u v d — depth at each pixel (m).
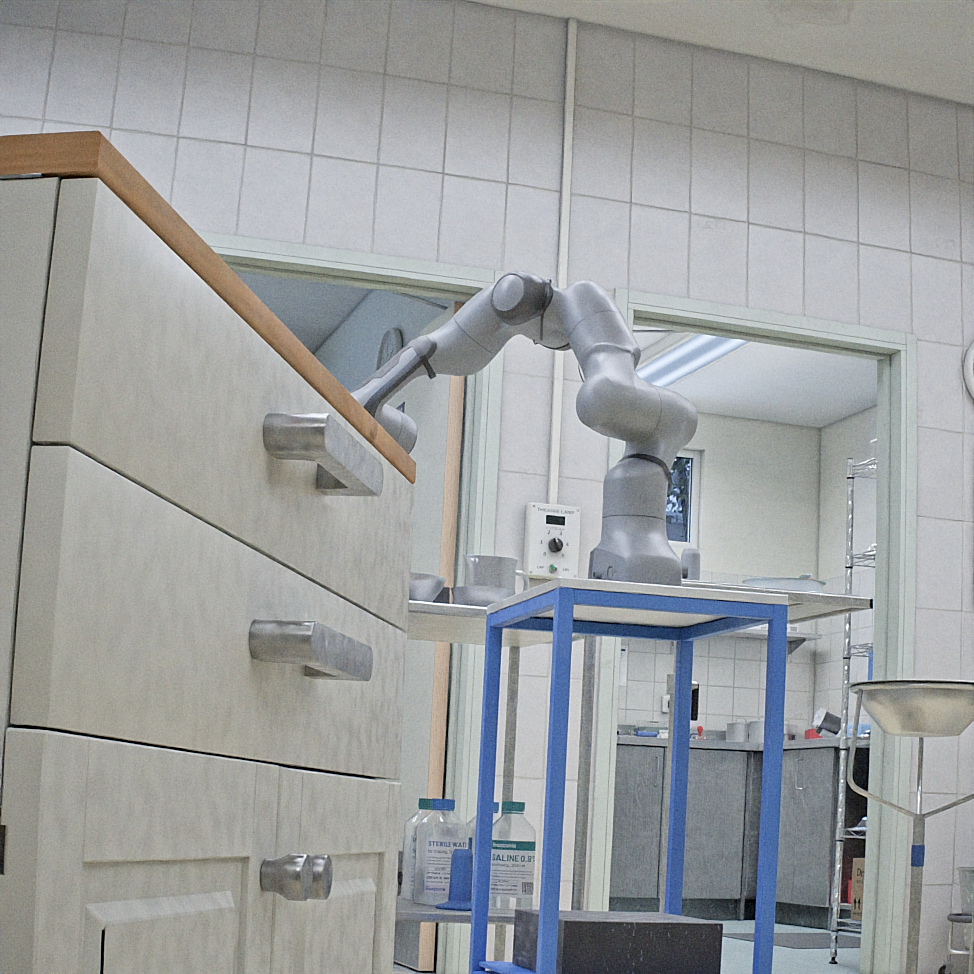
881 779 5.631
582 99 5.599
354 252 5.279
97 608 0.812
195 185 5.173
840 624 9.470
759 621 2.970
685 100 5.713
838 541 9.593
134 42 5.179
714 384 9.079
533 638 3.730
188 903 0.949
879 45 5.648
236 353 1.019
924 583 5.716
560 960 2.819
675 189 5.650
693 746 8.721
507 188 5.474
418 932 5.222
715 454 9.706
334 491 1.209
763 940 2.820
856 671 9.243
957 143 6.027
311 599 1.198
